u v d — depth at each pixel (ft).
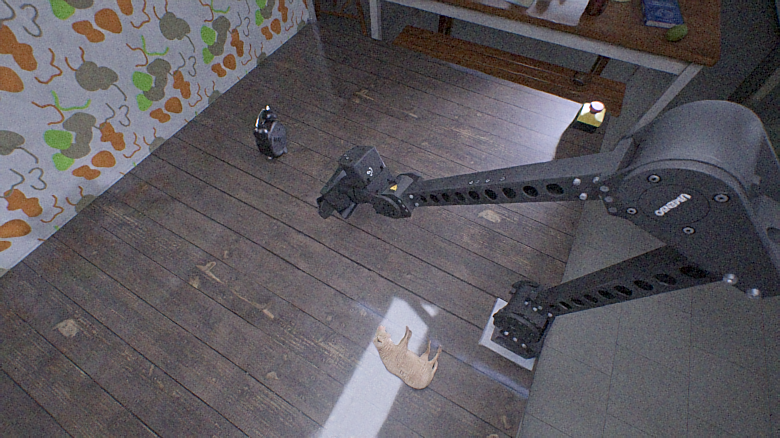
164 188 3.027
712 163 0.645
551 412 4.241
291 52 4.094
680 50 4.227
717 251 0.739
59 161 2.616
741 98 4.036
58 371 2.237
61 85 2.428
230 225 2.816
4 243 2.527
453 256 2.645
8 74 2.165
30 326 2.395
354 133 3.362
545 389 4.377
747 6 9.219
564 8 4.779
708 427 4.139
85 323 2.402
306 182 3.045
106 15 2.488
